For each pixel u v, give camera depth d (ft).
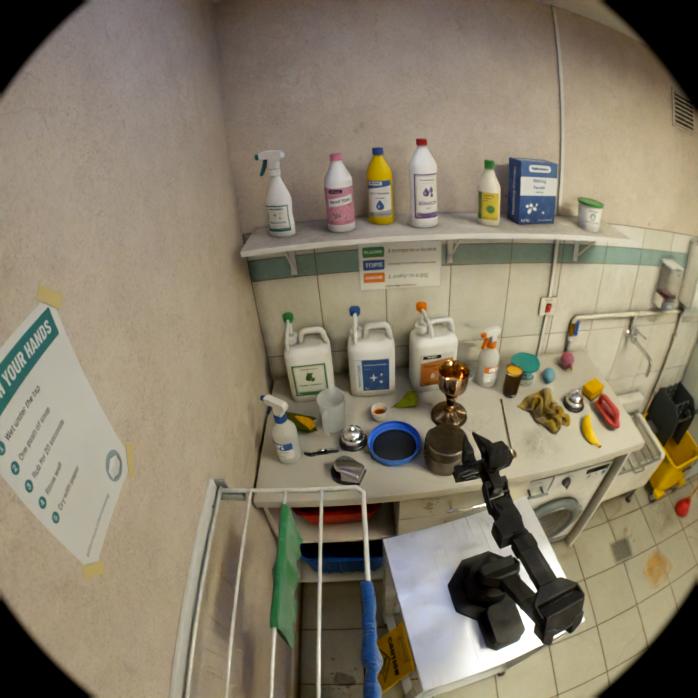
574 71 3.092
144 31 1.633
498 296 4.790
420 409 4.709
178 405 2.459
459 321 4.992
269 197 3.676
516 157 3.817
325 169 3.961
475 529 3.307
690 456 5.073
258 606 3.416
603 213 4.103
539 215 3.767
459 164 3.910
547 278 4.635
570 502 4.549
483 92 3.416
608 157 3.663
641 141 3.438
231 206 3.913
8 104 0.739
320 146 3.816
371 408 4.587
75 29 0.970
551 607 1.589
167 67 2.091
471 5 2.801
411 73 3.347
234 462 3.493
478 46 3.101
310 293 4.751
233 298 3.915
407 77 3.375
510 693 3.456
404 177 4.014
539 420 4.244
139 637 1.359
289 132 3.716
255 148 3.796
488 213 3.682
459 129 3.683
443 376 4.425
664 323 5.017
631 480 5.008
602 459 3.693
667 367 5.570
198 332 2.929
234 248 4.010
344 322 4.982
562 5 2.483
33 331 1.104
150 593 1.621
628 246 4.302
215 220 3.402
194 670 1.760
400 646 3.321
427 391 4.938
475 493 3.945
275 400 3.846
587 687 3.024
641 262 4.422
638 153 3.547
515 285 4.701
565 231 3.635
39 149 1.019
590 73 3.059
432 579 2.950
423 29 3.037
